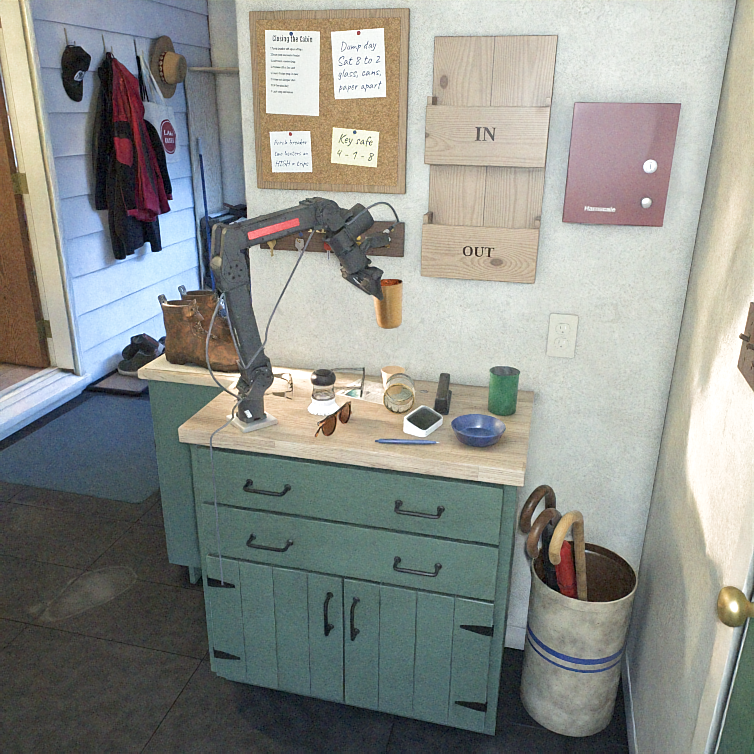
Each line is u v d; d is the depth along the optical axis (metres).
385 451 1.542
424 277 1.849
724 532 1.177
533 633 1.866
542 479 1.966
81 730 1.879
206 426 1.651
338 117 1.744
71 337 3.941
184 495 2.335
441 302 1.861
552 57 1.590
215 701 1.976
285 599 1.768
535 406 1.897
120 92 4.022
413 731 1.889
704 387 1.423
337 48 1.688
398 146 1.734
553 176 1.686
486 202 1.735
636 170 1.552
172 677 2.057
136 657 2.130
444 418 1.709
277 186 1.845
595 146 1.556
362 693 1.814
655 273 1.705
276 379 1.940
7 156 3.592
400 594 1.675
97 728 1.886
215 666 1.938
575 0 1.550
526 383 1.881
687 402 1.570
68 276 3.830
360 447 1.558
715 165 1.526
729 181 1.386
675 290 1.708
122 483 3.092
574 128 1.554
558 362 1.840
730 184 1.375
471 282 1.823
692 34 1.518
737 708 1.021
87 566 2.545
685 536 1.459
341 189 1.806
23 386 3.763
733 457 1.168
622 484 1.913
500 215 1.738
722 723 1.084
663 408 1.814
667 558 1.618
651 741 1.593
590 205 1.601
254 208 1.898
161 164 4.304
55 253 3.767
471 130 1.613
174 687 2.022
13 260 3.806
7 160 3.600
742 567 1.015
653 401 1.814
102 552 2.626
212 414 1.716
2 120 3.534
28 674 2.061
